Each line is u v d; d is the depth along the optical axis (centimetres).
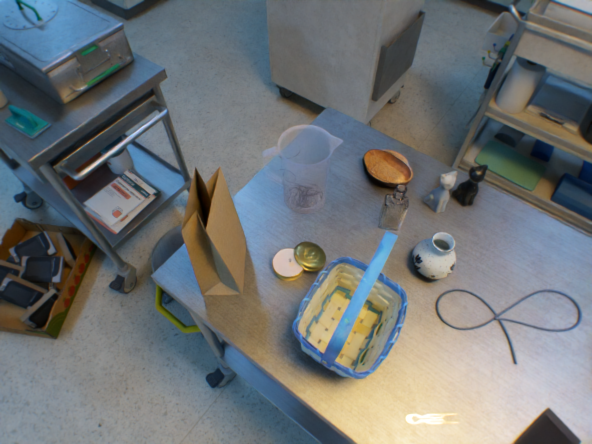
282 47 212.4
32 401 153.0
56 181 120.0
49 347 164.7
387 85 202.7
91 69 119.3
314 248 84.1
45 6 126.9
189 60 271.9
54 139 111.7
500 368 72.5
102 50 120.2
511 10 140.2
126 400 153.2
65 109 118.6
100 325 169.9
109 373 158.9
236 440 145.4
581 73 135.4
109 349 164.2
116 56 125.0
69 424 148.5
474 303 79.5
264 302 80.1
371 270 58.4
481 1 303.3
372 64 184.0
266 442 145.0
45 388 155.7
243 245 84.4
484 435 66.4
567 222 178.7
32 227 193.0
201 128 235.1
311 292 68.1
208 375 148.0
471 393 70.2
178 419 149.5
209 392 154.7
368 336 74.8
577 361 72.9
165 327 169.3
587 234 175.4
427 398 69.9
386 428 67.3
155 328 169.0
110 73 126.4
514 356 73.1
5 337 167.1
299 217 91.4
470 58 270.5
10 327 169.1
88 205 165.6
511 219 90.5
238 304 80.0
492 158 195.0
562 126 162.9
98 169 181.7
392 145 103.5
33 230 195.5
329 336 75.7
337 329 53.2
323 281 70.6
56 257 172.8
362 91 198.8
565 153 199.1
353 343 75.0
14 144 110.9
